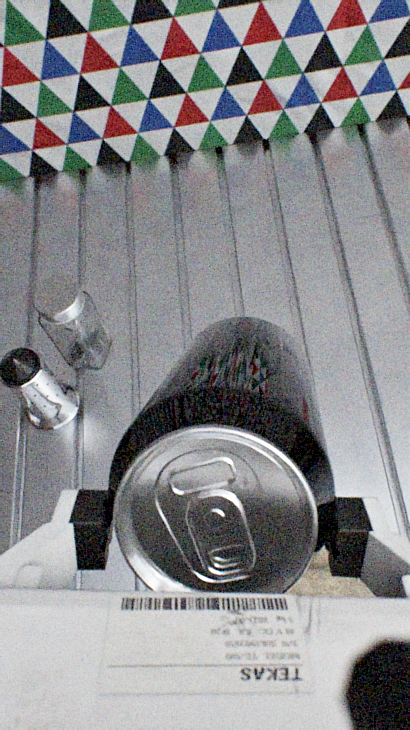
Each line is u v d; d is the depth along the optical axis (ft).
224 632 0.412
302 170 2.436
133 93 2.300
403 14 2.114
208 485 0.527
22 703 0.367
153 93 2.307
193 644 0.403
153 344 2.160
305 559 0.517
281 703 0.370
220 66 2.230
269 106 2.400
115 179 2.547
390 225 2.289
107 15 2.033
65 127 2.412
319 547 0.555
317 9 2.072
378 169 2.388
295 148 2.494
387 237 2.240
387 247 2.218
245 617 0.423
